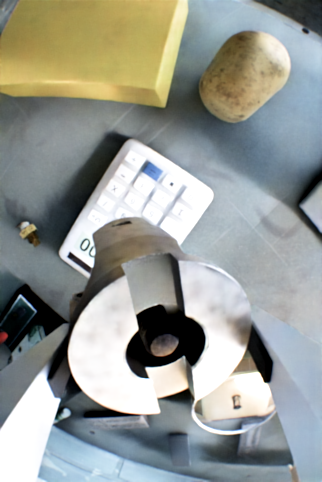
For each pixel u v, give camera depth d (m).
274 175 0.264
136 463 0.385
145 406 0.073
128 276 0.068
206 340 0.073
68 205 0.300
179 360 0.080
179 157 0.274
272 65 0.179
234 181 0.271
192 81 0.256
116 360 0.066
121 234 0.088
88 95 0.256
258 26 0.229
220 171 0.271
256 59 0.176
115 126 0.276
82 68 0.205
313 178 0.258
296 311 0.289
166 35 0.190
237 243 0.283
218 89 0.197
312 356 0.055
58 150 0.289
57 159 0.291
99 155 0.284
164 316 0.080
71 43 0.201
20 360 0.068
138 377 0.070
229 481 0.376
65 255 0.291
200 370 0.075
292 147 0.255
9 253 0.324
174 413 0.342
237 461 0.356
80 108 0.276
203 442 0.351
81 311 0.060
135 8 0.187
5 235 0.320
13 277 0.331
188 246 0.291
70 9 0.192
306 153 0.254
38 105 0.281
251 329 0.079
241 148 0.264
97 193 0.277
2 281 0.335
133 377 0.069
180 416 0.342
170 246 0.083
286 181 0.263
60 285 0.322
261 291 0.290
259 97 0.194
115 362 0.066
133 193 0.273
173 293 0.073
